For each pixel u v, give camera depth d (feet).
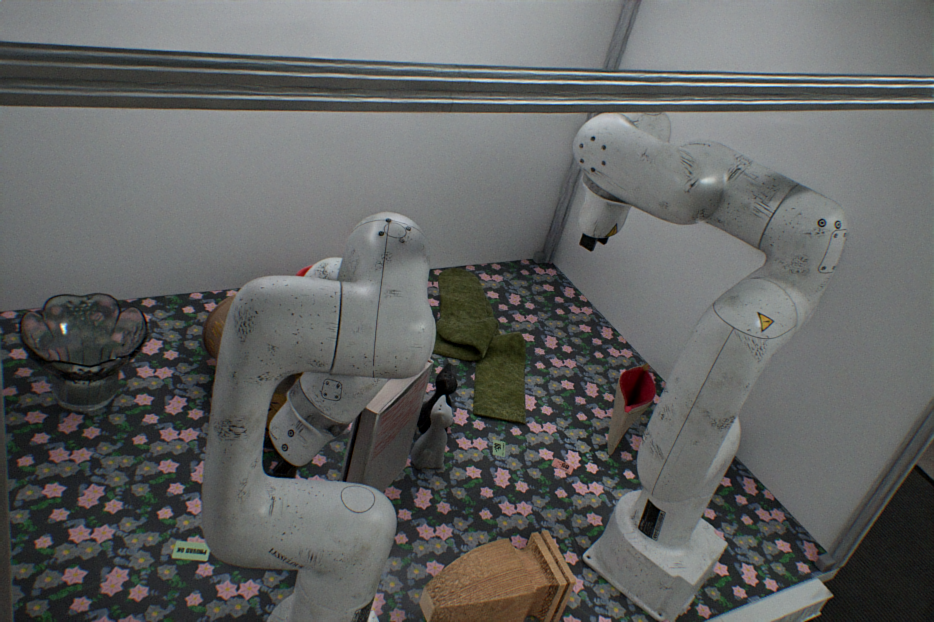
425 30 4.595
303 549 2.664
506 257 5.900
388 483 4.054
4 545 1.722
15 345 4.230
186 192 4.476
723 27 4.631
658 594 3.814
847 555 4.342
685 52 4.863
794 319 3.082
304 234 4.977
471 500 4.133
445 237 5.518
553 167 5.622
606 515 4.273
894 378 4.044
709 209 3.121
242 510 2.585
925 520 9.297
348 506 2.716
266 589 3.508
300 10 4.211
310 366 2.472
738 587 4.124
